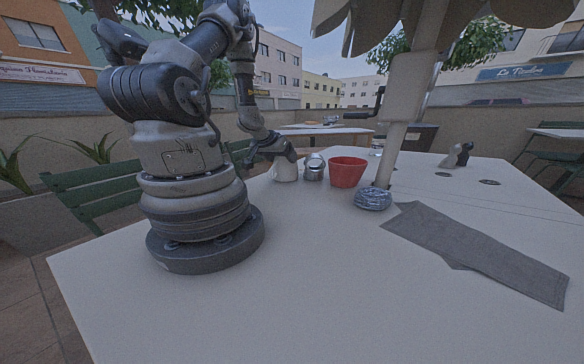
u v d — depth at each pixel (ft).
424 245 0.989
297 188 1.749
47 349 2.263
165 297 0.741
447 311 0.671
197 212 0.714
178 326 0.640
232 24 0.877
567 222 1.169
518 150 7.236
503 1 1.159
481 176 1.966
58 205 3.830
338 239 1.053
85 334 0.621
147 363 0.547
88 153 4.544
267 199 1.543
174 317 0.668
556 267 0.845
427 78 1.171
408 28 1.486
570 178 4.371
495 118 7.134
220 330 0.626
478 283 0.775
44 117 4.044
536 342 0.579
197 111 0.668
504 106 6.832
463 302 0.701
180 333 0.619
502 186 1.711
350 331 0.616
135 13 9.284
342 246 0.999
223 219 0.800
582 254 0.916
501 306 0.685
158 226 0.763
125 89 0.553
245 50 1.079
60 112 4.168
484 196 1.526
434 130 6.686
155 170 0.678
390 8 1.425
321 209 1.373
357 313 0.670
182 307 0.702
